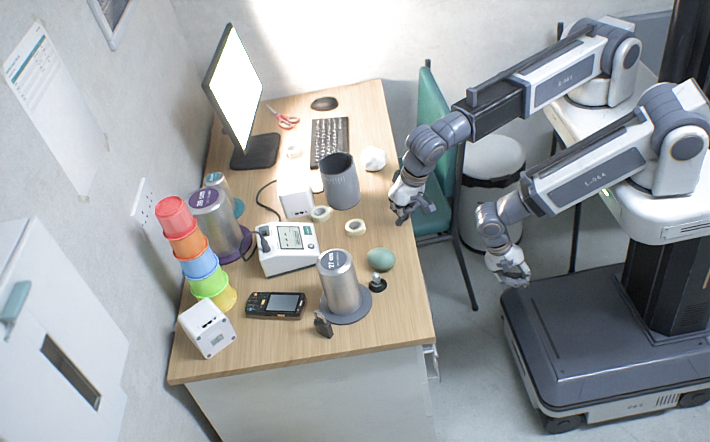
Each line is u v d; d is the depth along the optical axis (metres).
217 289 1.465
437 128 1.234
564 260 2.403
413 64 2.219
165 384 1.432
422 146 1.205
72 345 0.840
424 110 2.039
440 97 1.888
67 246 1.109
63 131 1.165
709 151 1.287
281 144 2.019
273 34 2.099
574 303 1.929
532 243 2.497
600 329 1.844
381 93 2.146
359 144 1.942
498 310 2.281
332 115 2.096
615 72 1.376
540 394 1.793
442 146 1.214
